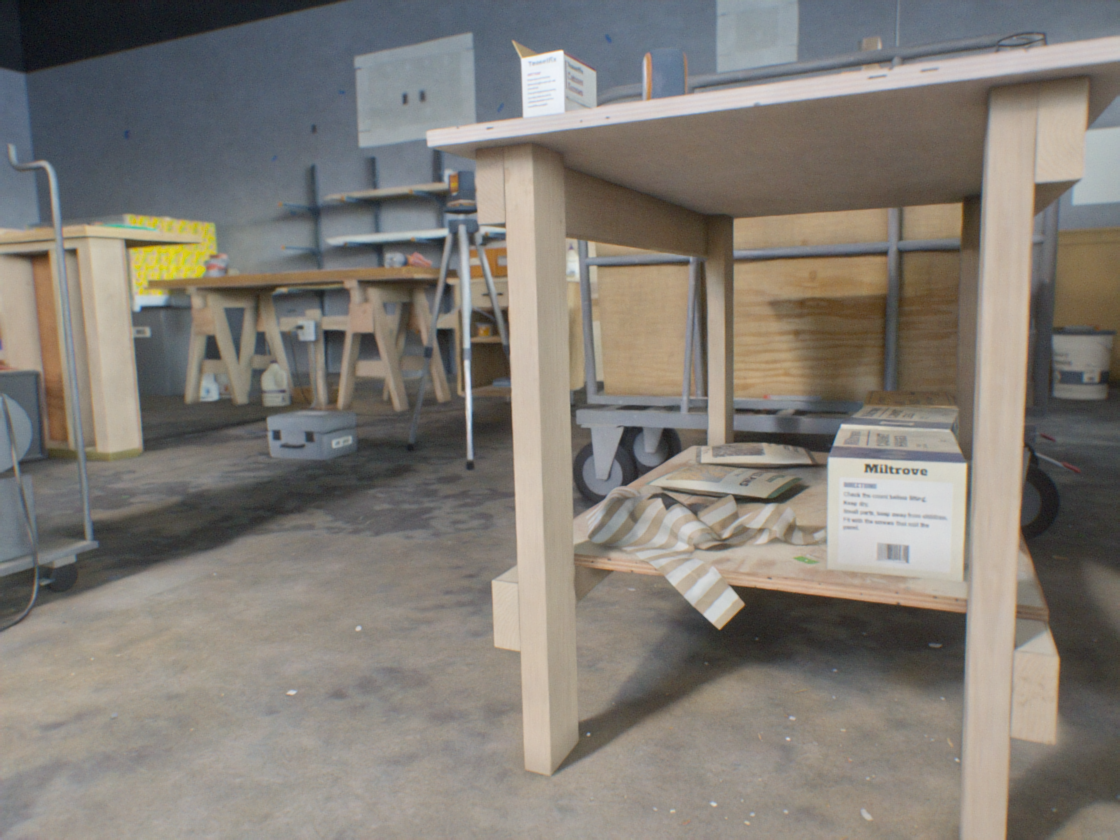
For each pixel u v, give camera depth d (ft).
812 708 3.881
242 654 4.669
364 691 4.177
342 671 4.414
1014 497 2.529
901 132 3.075
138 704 4.102
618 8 20.445
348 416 11.027
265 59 25.319
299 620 5.158
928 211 6.741
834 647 4.550
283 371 16.990
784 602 5.242
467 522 7.391
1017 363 2.481
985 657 2.621
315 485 9.128
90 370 10.892
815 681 4.153
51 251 10.932
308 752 3.614
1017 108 2.400
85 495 5.898
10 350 11.608
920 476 3.084
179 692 4.221
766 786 3.271
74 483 9.594
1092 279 16.929
